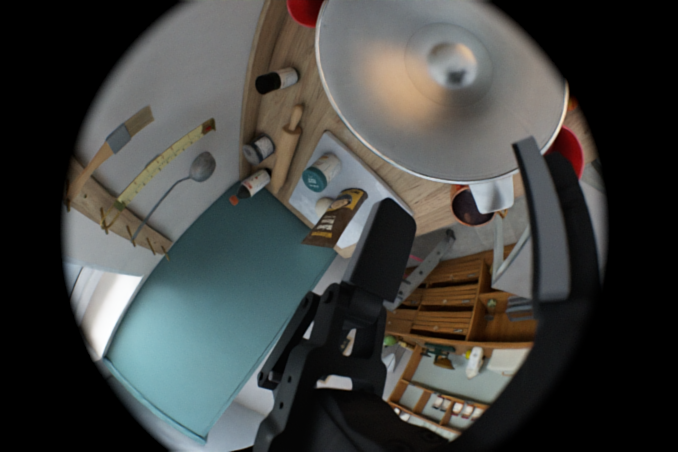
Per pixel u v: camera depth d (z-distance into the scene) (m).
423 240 1.788
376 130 0.147
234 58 0.245
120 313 0.340
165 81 0.157
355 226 0.612
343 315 0.056
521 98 0.079
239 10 0.139
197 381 0.443
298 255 0.797
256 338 0.619
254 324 0.634
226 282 0.633
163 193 0.362
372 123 0.148
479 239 1.345
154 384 0.329
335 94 0.122
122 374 0.245
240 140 0.527
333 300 0.059
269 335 0.646
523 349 0.564
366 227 0.070
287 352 0.068
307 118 0.412
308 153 0.505
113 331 0.297
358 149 0.408
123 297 0.368
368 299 0.062
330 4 0.061
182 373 0.424
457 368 1.083
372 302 0.063
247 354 0.582
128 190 0.192
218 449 0.420
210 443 0.431
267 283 0.706
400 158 0.139
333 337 0.050
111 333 0.282
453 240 1.450
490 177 0.096
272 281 0.717
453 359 1.185
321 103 0.360
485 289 1.245
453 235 1.477
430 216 0.430
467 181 0.110
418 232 0.494
